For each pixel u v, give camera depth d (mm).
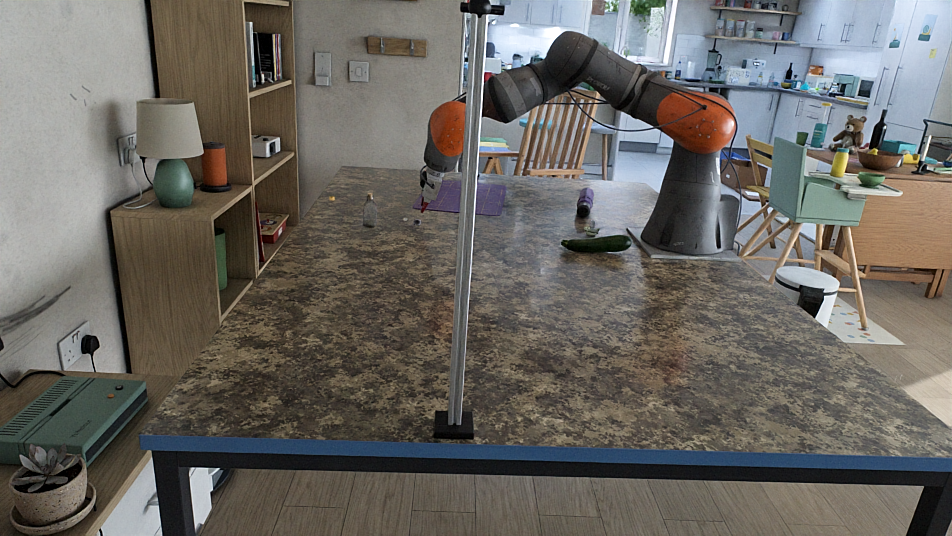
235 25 2165
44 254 1684
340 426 984
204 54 2195
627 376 1189
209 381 1078
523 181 2661
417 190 2399
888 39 6029
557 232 2015
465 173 852
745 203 6020
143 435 934
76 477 1128
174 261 2013
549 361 1223
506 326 1354
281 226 2956
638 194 2579
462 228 878
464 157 844
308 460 973
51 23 1662
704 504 2056
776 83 8410
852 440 1041
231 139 2296
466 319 926
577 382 1156
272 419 989
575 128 6070
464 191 860
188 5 2140
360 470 984
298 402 1037
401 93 2938
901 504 2120
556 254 1814
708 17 8225
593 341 1315
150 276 2028
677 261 1828
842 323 3497
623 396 1121
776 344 1359
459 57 2890
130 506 1297
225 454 963
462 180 855
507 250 1819
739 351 1317
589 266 1739
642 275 1701
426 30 2847
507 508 1978
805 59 8425
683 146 1819
